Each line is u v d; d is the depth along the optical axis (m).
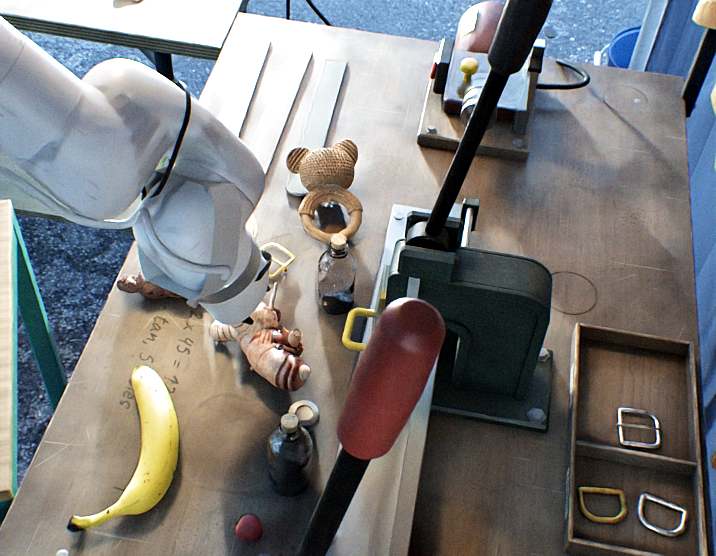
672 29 1.875
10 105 0.683
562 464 0.943
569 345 1.038
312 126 1.245
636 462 0.936
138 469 0.890
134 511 0.872
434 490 0.917
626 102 1.312
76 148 0.711
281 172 1.192
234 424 0.954
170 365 0.996
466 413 0.963
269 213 1.145
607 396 0.992
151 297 1.046
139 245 0.795
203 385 0.982
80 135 0.711
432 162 1.216
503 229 1.146
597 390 0.997
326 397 0.980
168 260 0.768
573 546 0.871
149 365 0.995
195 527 0.882
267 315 0.983
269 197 1.162
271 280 1.077
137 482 0.880
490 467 0.936
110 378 0.982
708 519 0.913
